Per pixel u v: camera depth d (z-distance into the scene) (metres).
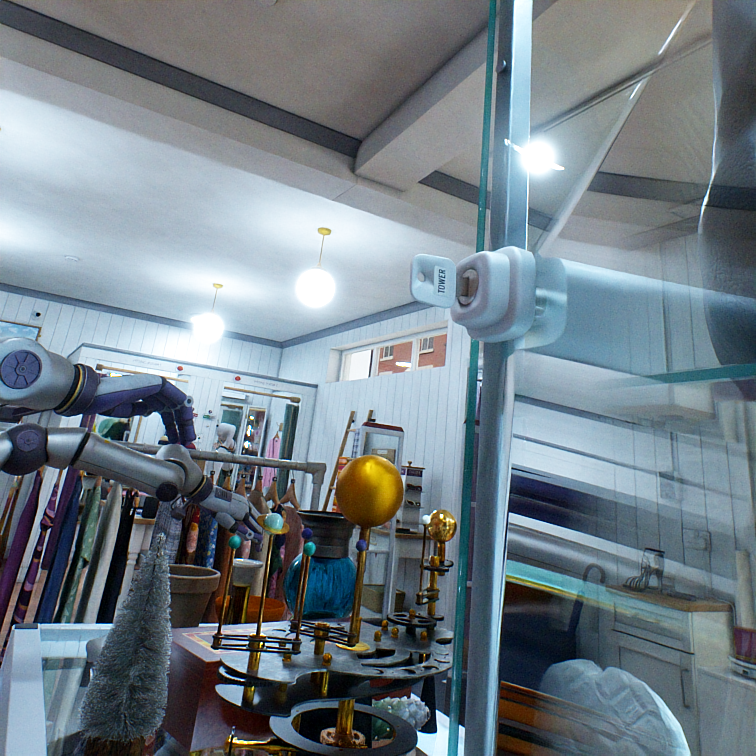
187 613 0.994
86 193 4.294
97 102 2.719
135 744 0.580
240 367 8.294
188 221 4.596
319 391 7.325
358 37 2.470
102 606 2.034
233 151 3.014
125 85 2.704
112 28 2.579
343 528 0.988
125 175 3.944
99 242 5.290
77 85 2.607
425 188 3.450
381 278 5.412
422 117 2.651
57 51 2.590
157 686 0.604
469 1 2.224
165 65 2.764
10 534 6.548
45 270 6.342
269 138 3.012
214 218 4.484
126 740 0.575
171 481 1.270
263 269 5.526
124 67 2.712
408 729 0.511
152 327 7.842
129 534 2.043
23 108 3.281
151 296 6.917
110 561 1.933
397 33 2.423
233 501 1.393
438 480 5.030
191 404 0.893
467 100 2.501
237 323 7.785
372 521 0.543
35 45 2.549
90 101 2.717
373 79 2.720
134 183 4.048
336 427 6.727
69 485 5.935
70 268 6.169
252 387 8.308
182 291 6.564
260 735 0.659
